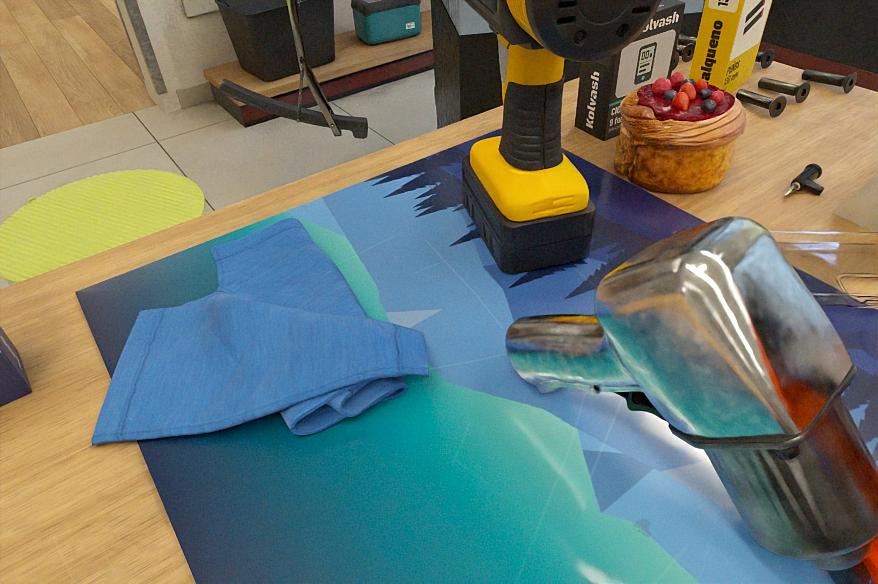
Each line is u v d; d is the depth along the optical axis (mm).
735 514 327
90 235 1013
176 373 414
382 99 2263
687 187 558
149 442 378
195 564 319
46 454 379
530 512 333
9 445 385
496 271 489
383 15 2274
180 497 349
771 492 264
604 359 323
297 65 2144
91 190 1124
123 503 351
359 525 331
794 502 260
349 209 566
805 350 256
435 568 312
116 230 1022
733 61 690
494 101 1365
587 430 371
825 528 259
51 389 419
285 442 374
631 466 351
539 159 453
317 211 566
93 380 424
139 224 1034
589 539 320
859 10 1991
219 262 496
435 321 449
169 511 343
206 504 345
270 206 582
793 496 260
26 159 2024
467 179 532
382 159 641
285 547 324
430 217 550
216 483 355
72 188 1132
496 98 1361
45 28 3082
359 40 2395
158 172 1166
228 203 1764
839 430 258
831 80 715
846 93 710
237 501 345
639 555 312
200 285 492
